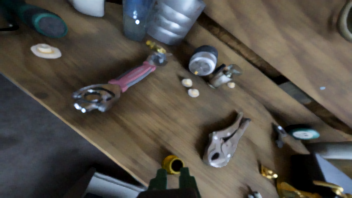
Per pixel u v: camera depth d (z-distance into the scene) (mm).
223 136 244
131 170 149
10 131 648
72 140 748
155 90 253
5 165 575
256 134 337
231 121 317
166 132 205
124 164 149
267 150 315
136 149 166
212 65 318
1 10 154
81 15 286
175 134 211
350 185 333
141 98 223
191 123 245
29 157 625
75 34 241
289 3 291
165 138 197
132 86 230
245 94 476
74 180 651
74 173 667
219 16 379
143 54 311
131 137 173
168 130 209
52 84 165
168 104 246
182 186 101
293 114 461
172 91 277
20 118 697
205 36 440
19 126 675
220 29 519
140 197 55
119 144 160
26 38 188
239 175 223
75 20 266
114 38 293
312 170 288
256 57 518
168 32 371
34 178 592
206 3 375
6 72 149
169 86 283
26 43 183
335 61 315
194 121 252
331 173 336
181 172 126
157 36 387
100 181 552
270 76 539
